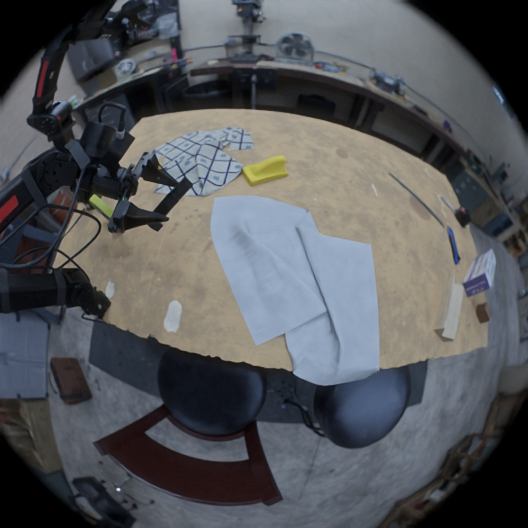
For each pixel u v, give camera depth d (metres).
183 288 0.407
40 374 0.835
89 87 1.001
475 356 1.019
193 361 0.599
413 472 0.595
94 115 1.241
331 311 0.371
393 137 1.704
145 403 1.028
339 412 0.446
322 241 0.444
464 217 0.473
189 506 0.623
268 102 1.766
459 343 0.338
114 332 1.199
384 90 0.920
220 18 0.704
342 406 0.453
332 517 0.513
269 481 0.257
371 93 0.956
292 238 0.452
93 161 0.198
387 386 0.466
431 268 0.433
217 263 0.429
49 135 0.181
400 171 0.588
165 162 0.556
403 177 0.575
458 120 0.861
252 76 1.034
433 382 1.022
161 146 0.595
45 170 0.120
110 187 0.228
